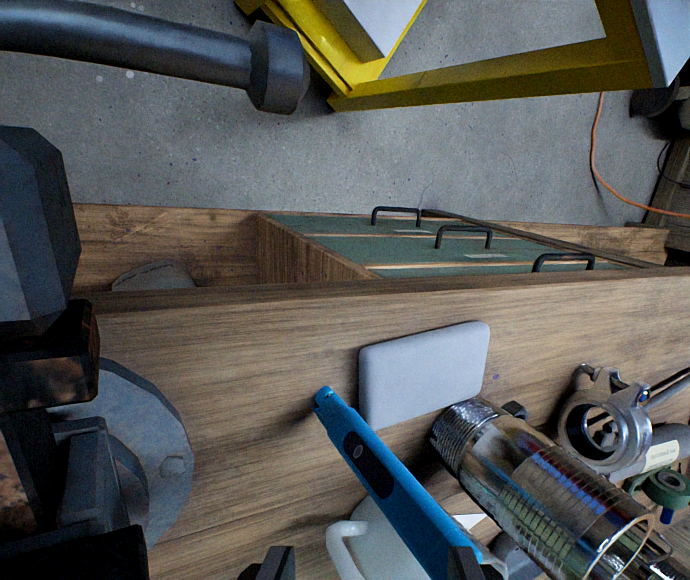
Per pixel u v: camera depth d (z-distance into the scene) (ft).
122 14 0.320
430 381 0.979
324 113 3.366
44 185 0.197
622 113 5.051
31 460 0.399
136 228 2.529
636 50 1.315
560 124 4.643
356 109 3.050
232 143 3.135
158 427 0.701
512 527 0.928
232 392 0.804
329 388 0.903
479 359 1.034
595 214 5.640
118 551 0.319
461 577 0.359
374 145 3.691
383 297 0.887
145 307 0.680
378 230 2.729
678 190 5.878
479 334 0.997
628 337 1.516
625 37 1.300
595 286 1.263
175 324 0.694
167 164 2.988
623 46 1.331
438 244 2.328
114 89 2.665
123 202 2.956
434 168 4.094
